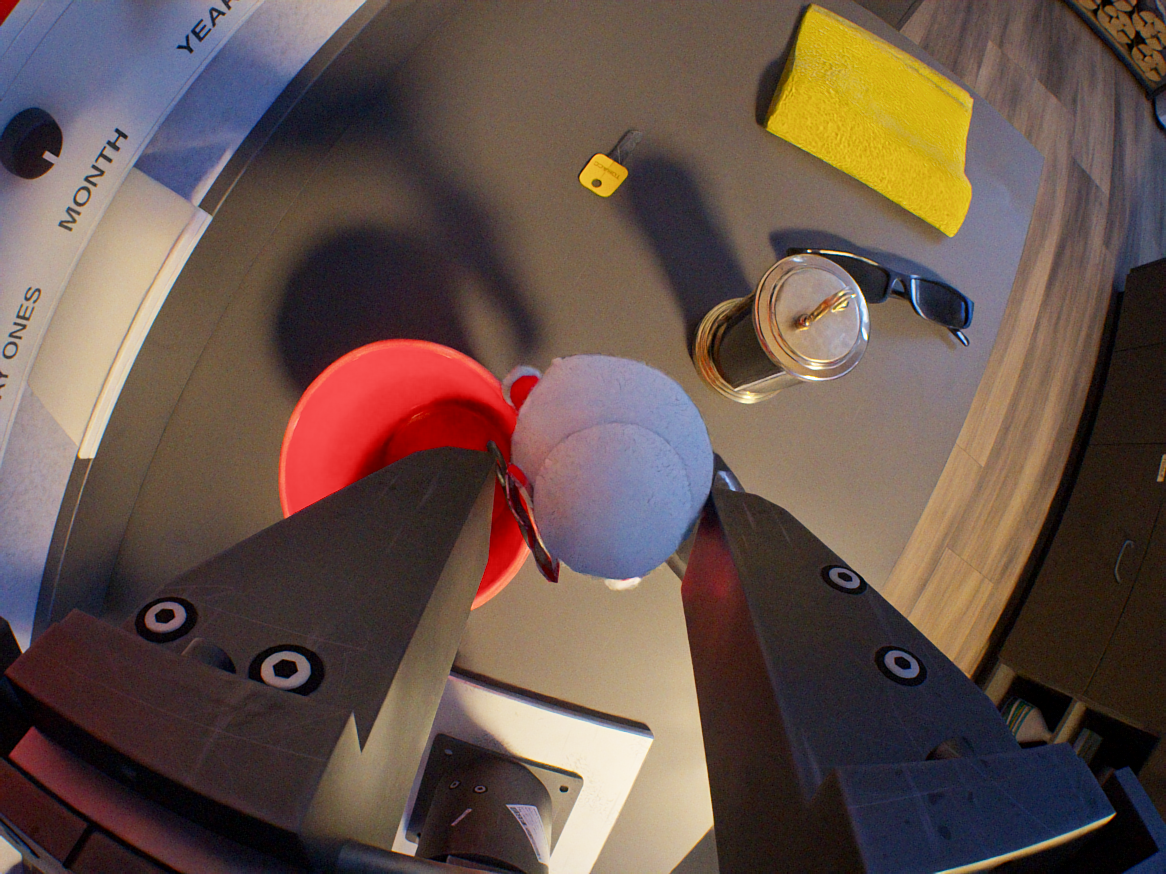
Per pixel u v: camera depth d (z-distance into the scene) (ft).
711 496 0.348
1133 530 2.894
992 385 4.071
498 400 0.708
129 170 0.554
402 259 0.993
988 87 4.154
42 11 0.262
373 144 0.995
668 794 0.991
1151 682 2.098
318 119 0.886
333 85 0.854
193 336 0.920
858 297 0.690
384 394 0.820
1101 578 3.033
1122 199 4.210
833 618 0.240
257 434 0.978
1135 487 3.038
